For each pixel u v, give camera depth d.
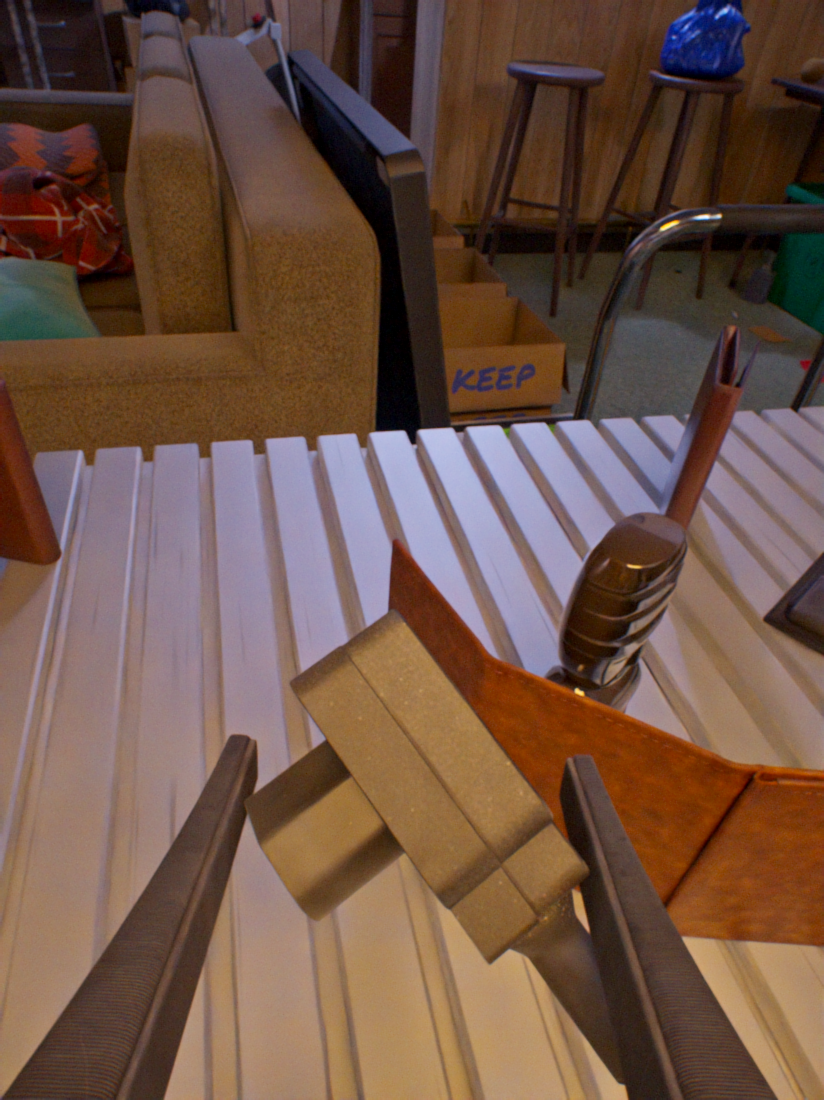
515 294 2.832
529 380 1.811
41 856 0.264
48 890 0.255
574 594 0.242
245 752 0.115
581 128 2.524
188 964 0.084
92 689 0.322
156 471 0.450
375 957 0.247
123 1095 0.066
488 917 0.098
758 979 0.253
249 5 3.677
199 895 0.088
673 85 2.423
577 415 0.986
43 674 0.334
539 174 2.992
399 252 0.882
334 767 0.104
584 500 0.462
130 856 0.267
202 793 0.105
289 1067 0.221
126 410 0.918
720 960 0.255
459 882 0.094
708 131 3.064
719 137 2.590
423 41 2.796
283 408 0.975
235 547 0.402
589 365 0.939
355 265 0.889
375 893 0.263
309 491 0.447
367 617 0.369
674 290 3.004
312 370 0.962
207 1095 0.215
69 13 3.021
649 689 0.347
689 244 3.402
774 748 0.338
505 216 3.068
